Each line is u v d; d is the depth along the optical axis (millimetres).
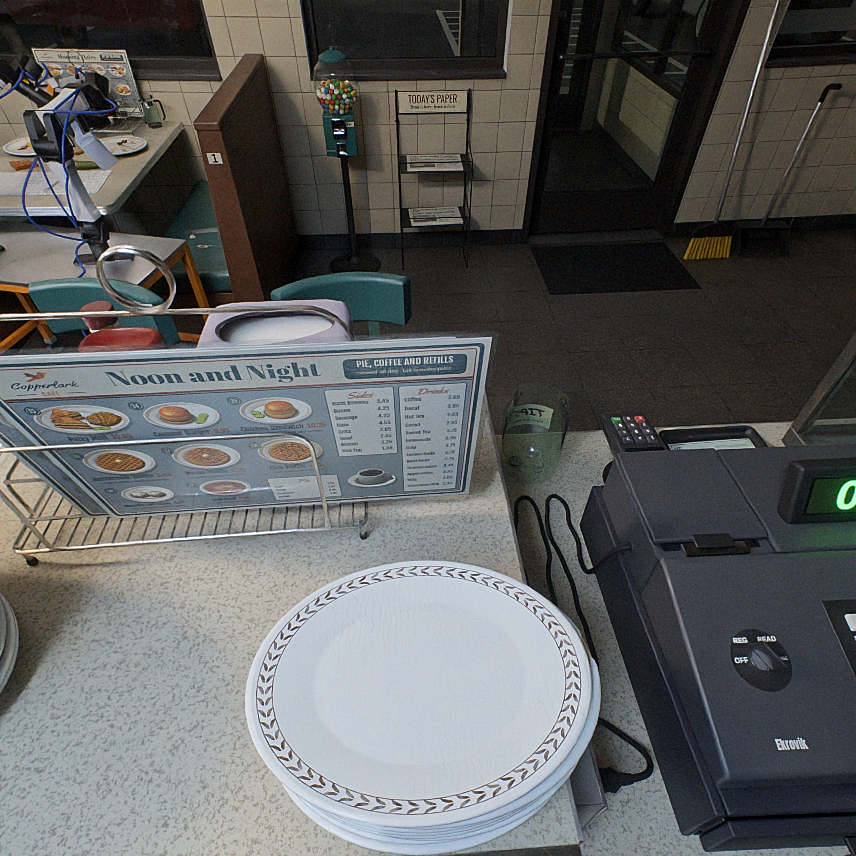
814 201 3556
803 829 532
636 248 3537
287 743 419
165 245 2125
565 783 486
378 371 464
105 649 571
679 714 589
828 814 554
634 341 2813
